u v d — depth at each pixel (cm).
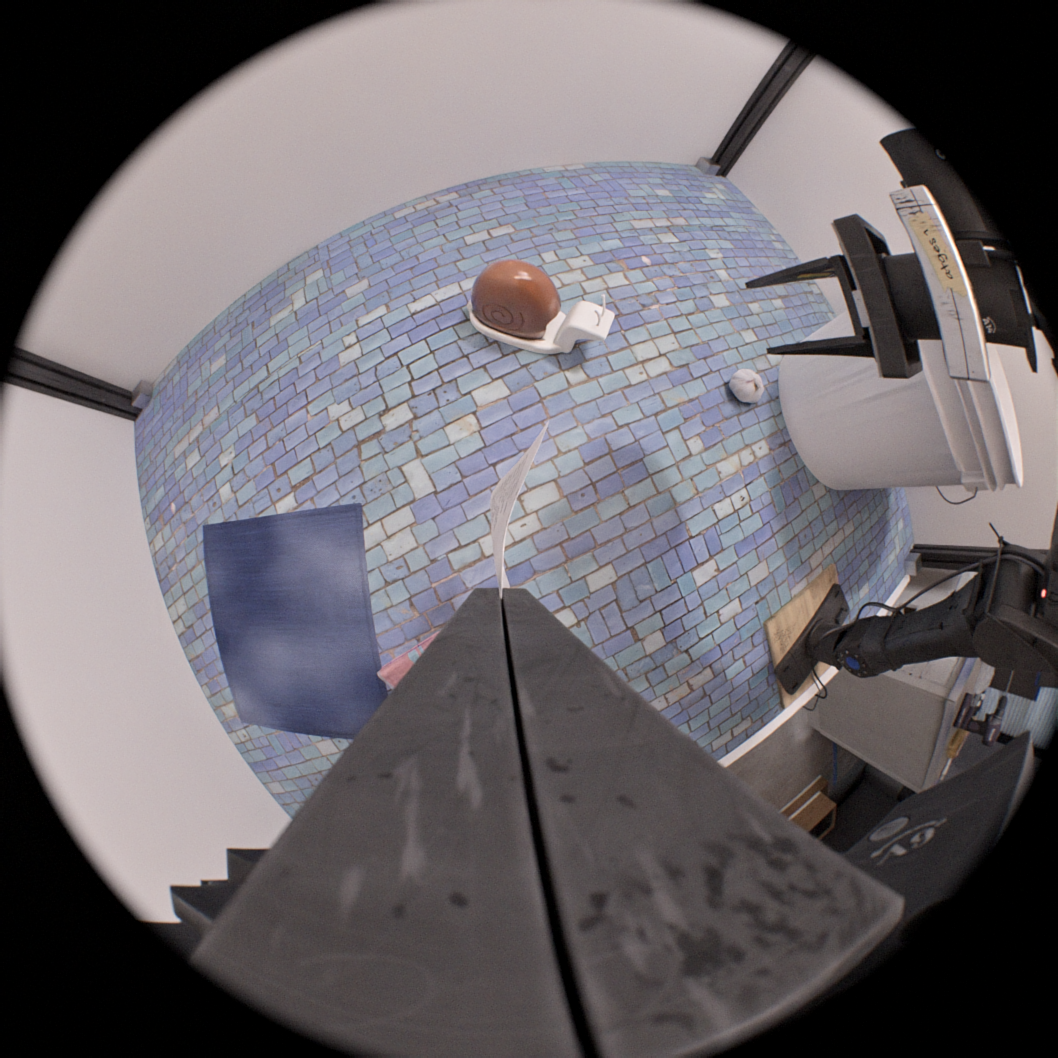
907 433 22.3
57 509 12.8
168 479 34.6
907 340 9.8
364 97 13.0
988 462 12.3
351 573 37.9
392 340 38.0
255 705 36.5
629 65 14.2
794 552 43.2
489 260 38.9
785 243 43.8
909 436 22.2
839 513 44.2
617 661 40.9
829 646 36.6
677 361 41.2
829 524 43.9
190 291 25.5
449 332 38.7
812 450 39.8
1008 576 7.5
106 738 11.8
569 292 39.9
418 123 21.7
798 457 43.2
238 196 17.3
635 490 40.8
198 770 25.4
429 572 38.9
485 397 39.2
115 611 22.7
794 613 42.2
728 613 42.2
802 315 43.6
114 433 27.1
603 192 40.2
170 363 33.7
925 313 7.1
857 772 141.1
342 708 37.8
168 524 34.8
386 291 37.7
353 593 38.0
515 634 5.7
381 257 37.5
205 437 35.4
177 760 22.7
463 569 39.2
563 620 40.3
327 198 28.2
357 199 31.7
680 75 14.8
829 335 30.4
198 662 35.5
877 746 76.4
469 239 38.6
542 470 39.9
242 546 36.4
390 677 37.4
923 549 43.2
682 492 41.4
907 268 6.5
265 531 36.7
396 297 37.9
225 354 35.3
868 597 45.4
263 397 36.4
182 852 12.2
